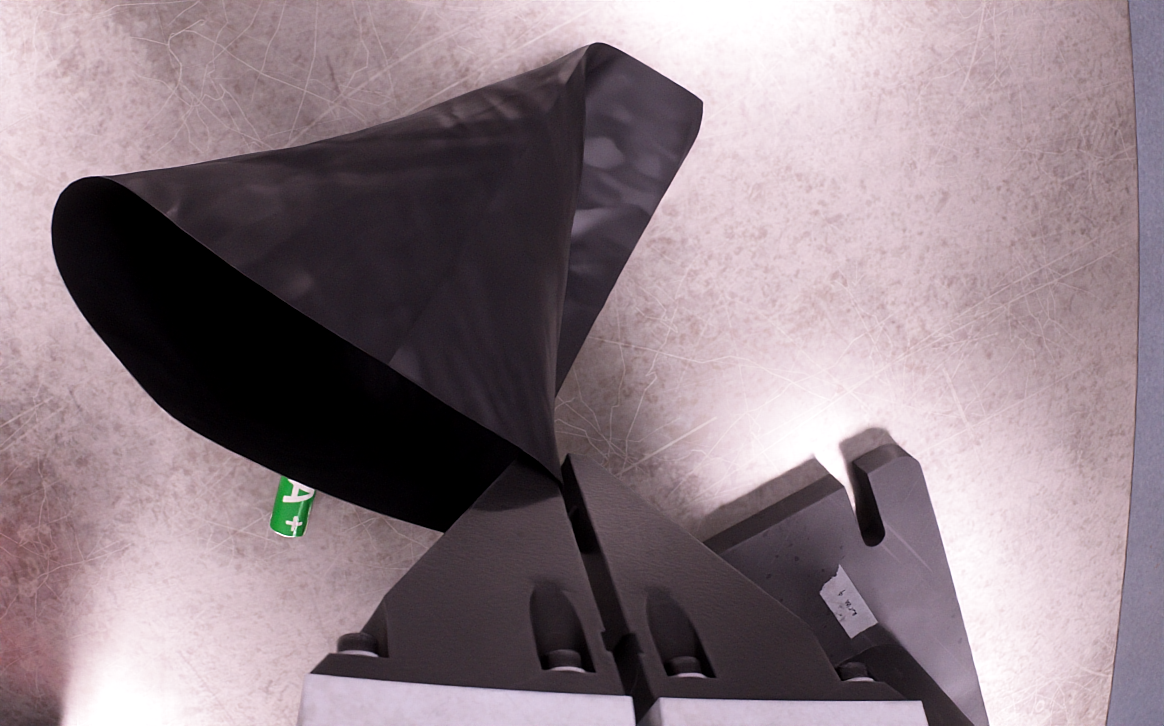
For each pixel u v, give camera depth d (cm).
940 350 31.1
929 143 28.9
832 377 30.5
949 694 34.3
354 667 12.4
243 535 28.0
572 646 14.3
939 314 30.7
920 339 30.8
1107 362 32.8
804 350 30.0
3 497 26.1
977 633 35.1
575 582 15.2
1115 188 30.9
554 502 17.2
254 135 24.9
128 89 23.9
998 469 33.0
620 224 27.4
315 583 28.9
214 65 24.2
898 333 30.6
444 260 18.6
